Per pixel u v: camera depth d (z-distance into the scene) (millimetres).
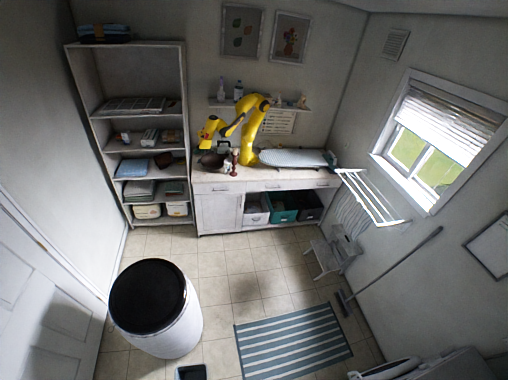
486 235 935
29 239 908
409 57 1321
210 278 2048
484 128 956
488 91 895
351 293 2076
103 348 1417
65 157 1241
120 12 1289
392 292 1572
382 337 1645
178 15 1394
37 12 918
